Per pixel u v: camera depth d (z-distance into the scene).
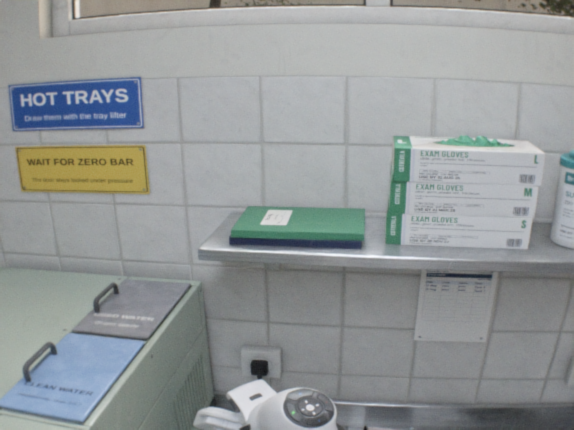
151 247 1.263
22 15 1.104
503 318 1.205
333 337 1.282
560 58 0.988
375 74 1.057
